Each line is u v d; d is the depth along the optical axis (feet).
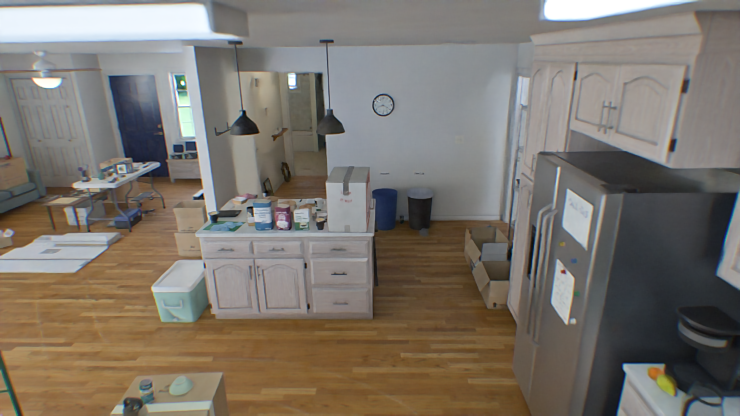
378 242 18.107
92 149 25.805
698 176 6.622
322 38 10.505
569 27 7.712
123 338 12.106
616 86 6.745
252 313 12.471
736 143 5.422
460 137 19.108
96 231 19.760
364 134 19.196
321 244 11.691
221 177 16.876
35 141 25.785
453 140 19.178
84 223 20.518
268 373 10.670
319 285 12.187
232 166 18.124
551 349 7.769
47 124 25.463
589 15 3.211
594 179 6.587
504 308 13.143
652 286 6.327
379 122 19.004
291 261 11.884
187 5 3.430
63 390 10.225
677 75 5.325
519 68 17.570
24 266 16.363
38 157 26.120
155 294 12.410
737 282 5.574
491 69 18.152
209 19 3.438
